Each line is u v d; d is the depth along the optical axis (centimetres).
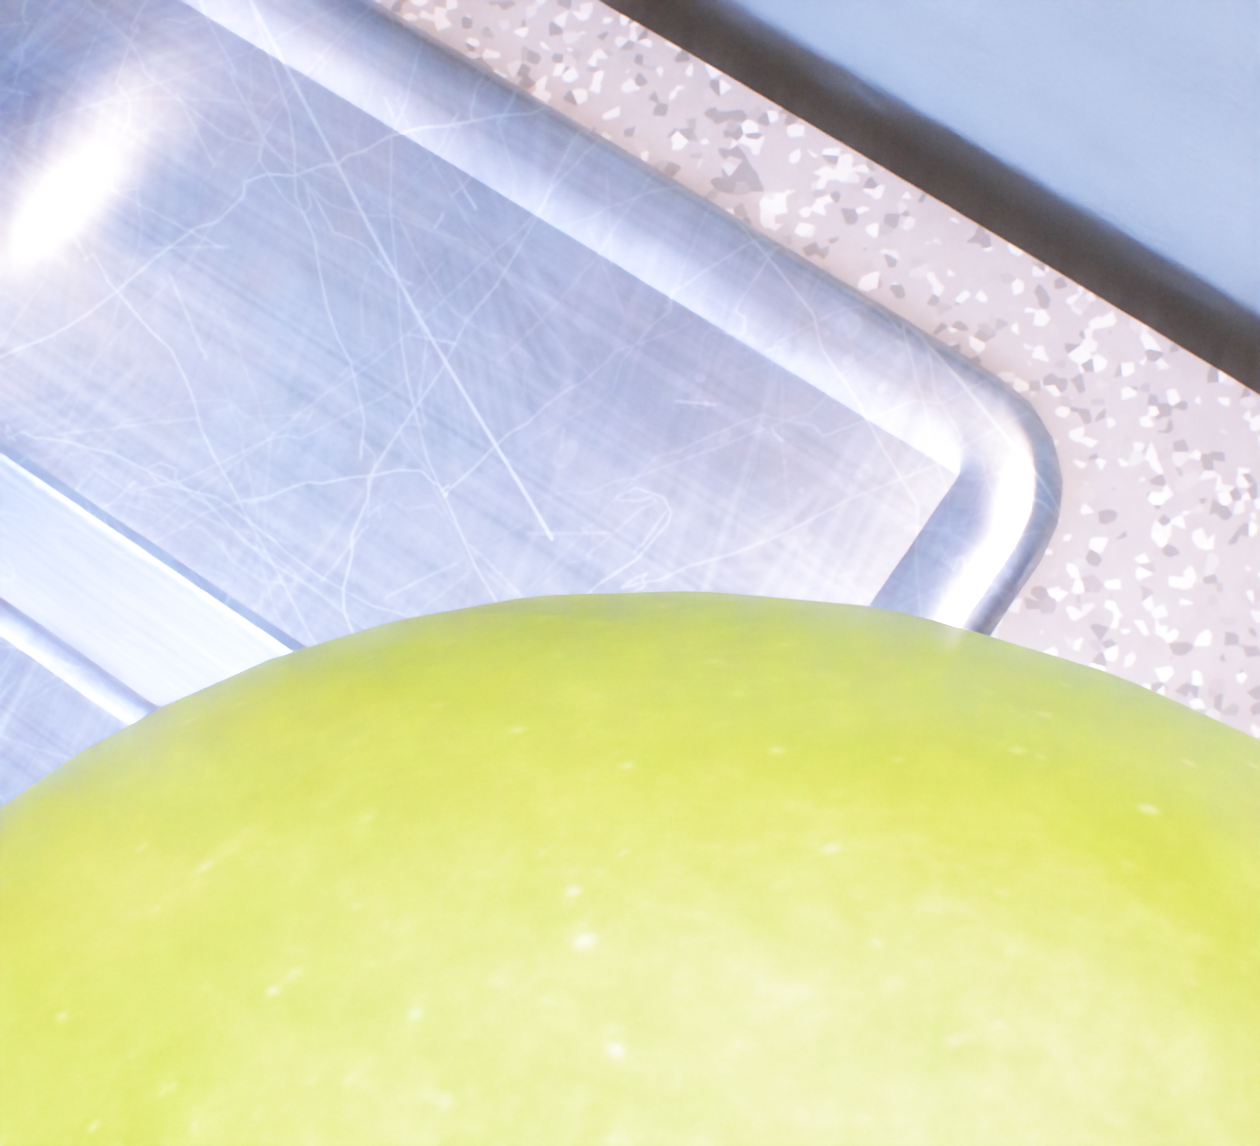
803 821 9.9
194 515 49.2
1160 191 47.6
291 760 10.9
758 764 10.2
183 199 50.6
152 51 51.4
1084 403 48.5
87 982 10.3
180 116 51.0
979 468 48.0
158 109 51.1
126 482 49.4
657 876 9.7
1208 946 9.5
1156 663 47.3
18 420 49.9
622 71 50.7
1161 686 47.2
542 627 11.6
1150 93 44.5
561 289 49.6
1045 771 10.2
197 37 51.4
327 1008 9.6
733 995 9.2
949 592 47.5
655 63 50.7
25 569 59.9
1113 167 47.9
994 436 48.1
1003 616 47.7
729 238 49.4
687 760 10.3
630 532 48.4
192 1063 9.7
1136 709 11.0
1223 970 9.4
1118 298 53.0
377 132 50.6
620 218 49.6
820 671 10.9
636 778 10.2
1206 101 43.5
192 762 11.3
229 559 48.9
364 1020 9.5
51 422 49.8
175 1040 9.8
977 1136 8.8
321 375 49.6
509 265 49.8
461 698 11.0
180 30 51.5
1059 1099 8.9
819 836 9.8
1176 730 10.9
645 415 48.9
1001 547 47.6
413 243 50.0
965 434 48.1
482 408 49.2
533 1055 9.2
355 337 49.7
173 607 51.7
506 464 48.9
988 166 51.2
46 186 51.0
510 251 49.8
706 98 50.5
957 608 47.4
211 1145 9.4
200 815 10.8
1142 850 9.8
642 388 49.0
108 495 49.4
